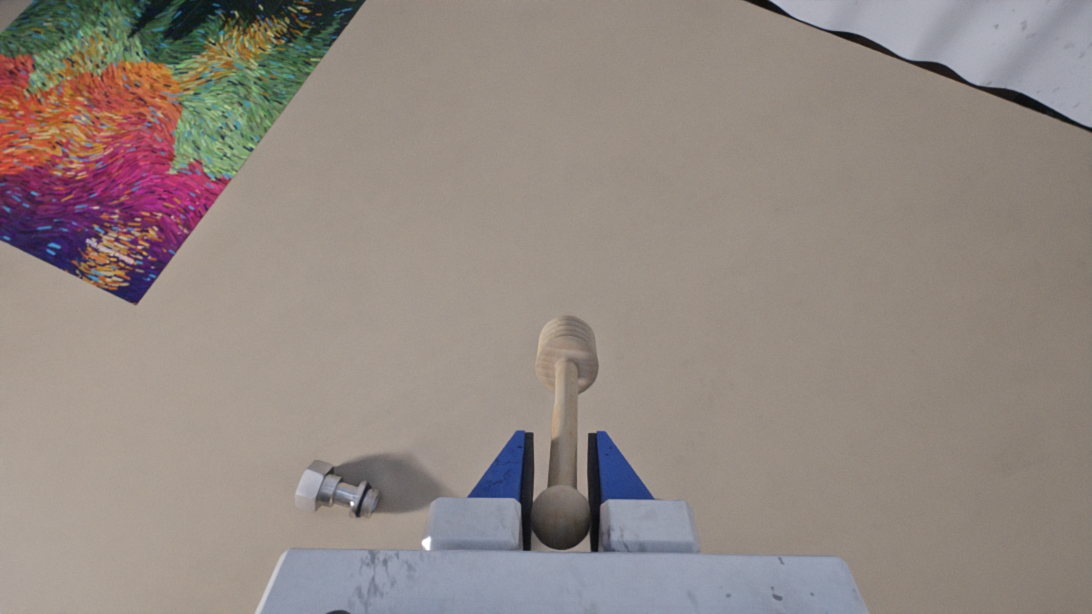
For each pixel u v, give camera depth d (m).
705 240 0.541
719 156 0.573
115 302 0.516
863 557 0.450
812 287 0.526
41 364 0.497
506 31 0.624
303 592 0.095
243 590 0.439
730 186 0.561
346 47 0.615
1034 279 0.531
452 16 0.631
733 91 0.600
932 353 0.506
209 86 0.596
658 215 0.550
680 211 0.552
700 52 0.617
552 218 0.548
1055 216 0.553
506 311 0.516
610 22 0.630
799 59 0.615
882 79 0.606
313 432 0.479
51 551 0.447
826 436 0.481
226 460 0.471
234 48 0.613
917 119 0.590
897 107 0.594
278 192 0.555
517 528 0.115
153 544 0.449
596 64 0.610
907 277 0.530
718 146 0.577
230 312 0.514
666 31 0.626
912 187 0.563
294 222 0.545
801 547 0.452
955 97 0.599
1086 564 0.449
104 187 0.555
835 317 0.517
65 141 0.573
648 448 0.477
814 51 0.618
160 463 0.470
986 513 0.462
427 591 0.095
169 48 0.613
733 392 0.493
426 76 0.603
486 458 0.473
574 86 0.600
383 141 0.576
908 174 0.567
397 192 0.556
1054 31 0.539
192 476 0.467
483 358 0.501
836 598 0.094
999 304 0.522
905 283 0.528
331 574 0.098
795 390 0.494
